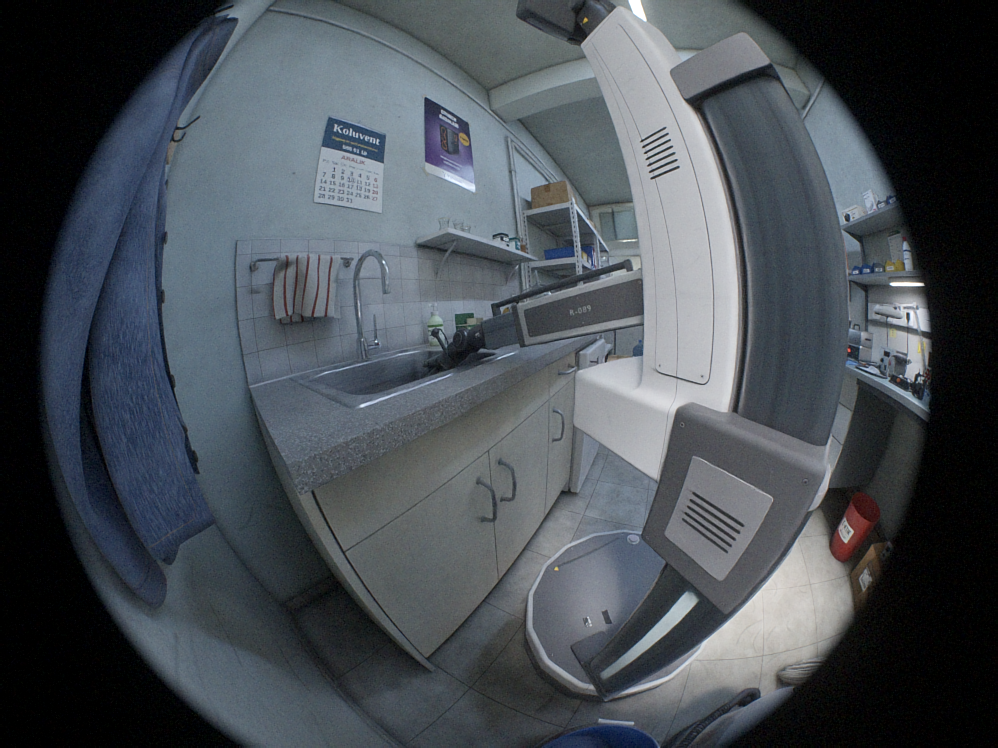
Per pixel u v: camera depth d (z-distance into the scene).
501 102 1.302
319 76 0.419
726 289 0.136
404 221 0.976
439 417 0.382
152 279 0.087
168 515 0.077
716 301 0.148
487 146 1.397
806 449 0.069
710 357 0.161
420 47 0.709
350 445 0.261
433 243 1.069
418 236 1.052
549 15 0.116
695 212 0.141
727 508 0.119
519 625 0.606
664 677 0.179
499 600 0.727
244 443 0.533
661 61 0.077
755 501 0.096
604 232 4.063
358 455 0.270
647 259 0.212
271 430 0.276
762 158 0.062
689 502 0.159
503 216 1.622
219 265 0.428
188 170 0.225
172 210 0.236
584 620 0.437
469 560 0.545
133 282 0.061
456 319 1.202
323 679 0.254
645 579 0.510
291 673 0.166
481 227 1.427
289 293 0.584
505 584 0.803
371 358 0.866
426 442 0.416
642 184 0.185
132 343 0.067
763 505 0.088
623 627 0.242
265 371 0.592
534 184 2.037
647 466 0.232
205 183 0.299
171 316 0.322
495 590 0.777
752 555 0.084
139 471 0.060
